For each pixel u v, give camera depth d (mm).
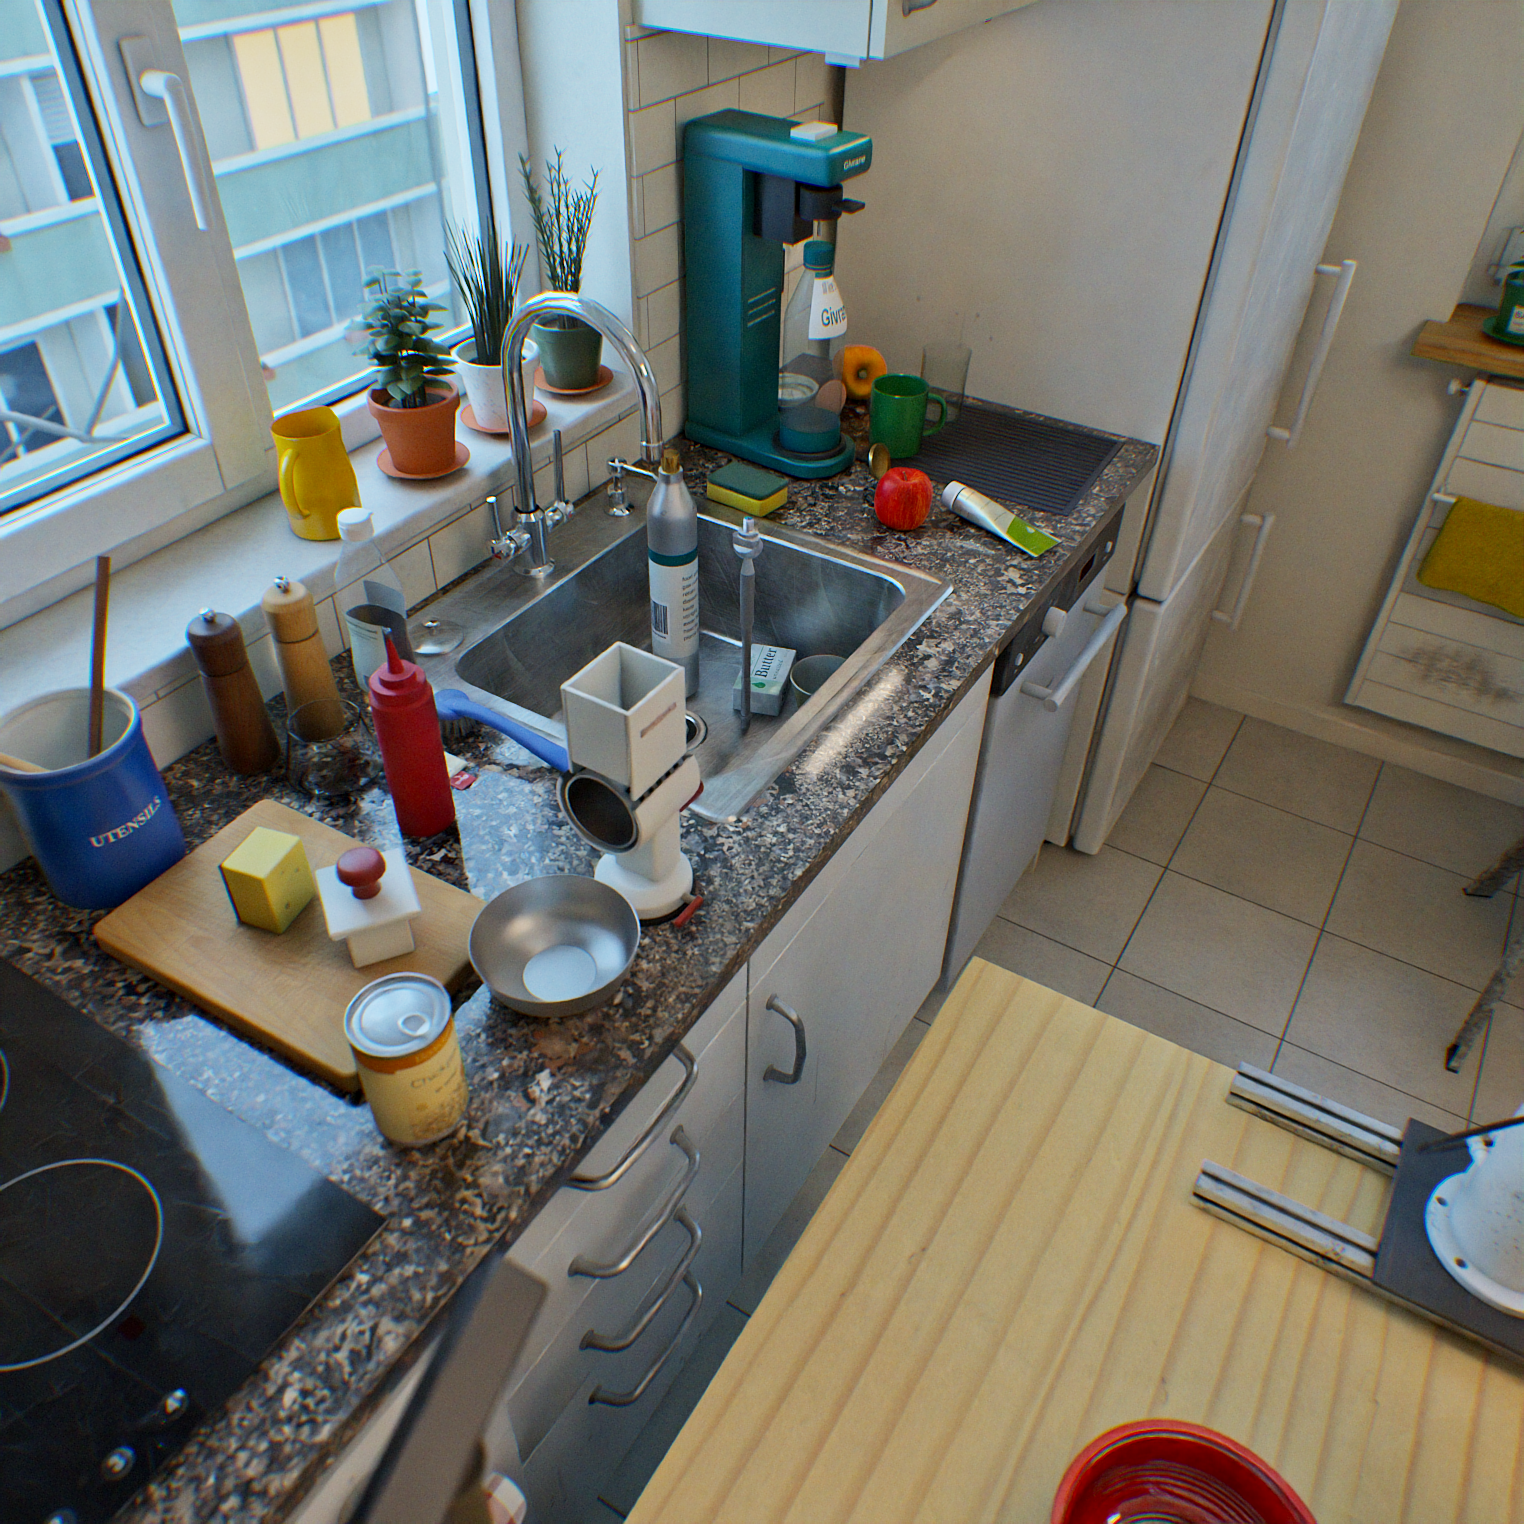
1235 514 2383
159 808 1098
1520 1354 957
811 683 1590
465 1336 475
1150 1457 887
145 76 1106
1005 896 2218
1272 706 2794
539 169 1609
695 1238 1293
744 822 1205
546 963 1061
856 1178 1098
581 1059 991
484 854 1165
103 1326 816
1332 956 2289
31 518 1190
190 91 1188
